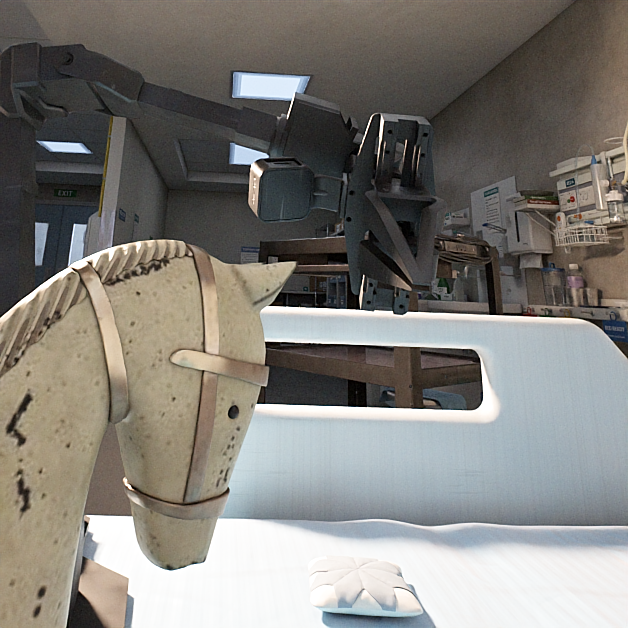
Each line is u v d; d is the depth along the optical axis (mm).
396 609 432
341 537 589
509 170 3497
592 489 709
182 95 515
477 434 720
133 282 147
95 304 140
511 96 3522
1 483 119
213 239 8729
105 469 2004
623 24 2537
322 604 434
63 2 3142
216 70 4027
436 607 456
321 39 3469
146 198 6626
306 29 3346
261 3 3065
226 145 6705
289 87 4299
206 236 8736
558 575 519
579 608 463
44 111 548
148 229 6941
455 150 4353
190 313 151
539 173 3157
